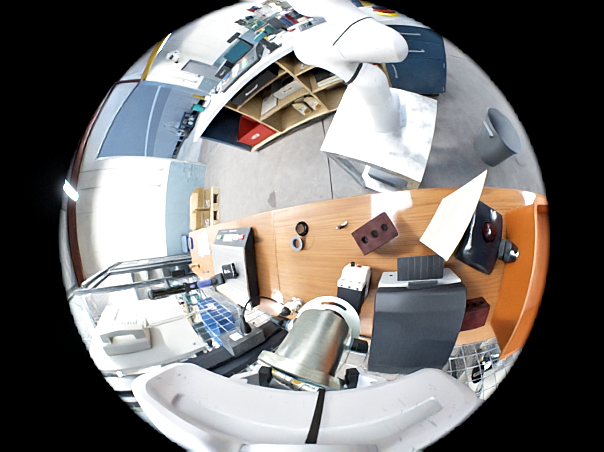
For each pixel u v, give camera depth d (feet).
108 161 2.620
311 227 1.277
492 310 0.380
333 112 3.822
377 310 0.624
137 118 7.925
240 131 4.972
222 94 2.484
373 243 0.846
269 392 0.188
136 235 5.684
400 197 0.861
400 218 0.876
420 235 0.803
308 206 1.278
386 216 0.788
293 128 4.717
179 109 12.773
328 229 1.189
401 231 0.878
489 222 0.413
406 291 0.582
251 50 1.408
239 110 3.130
